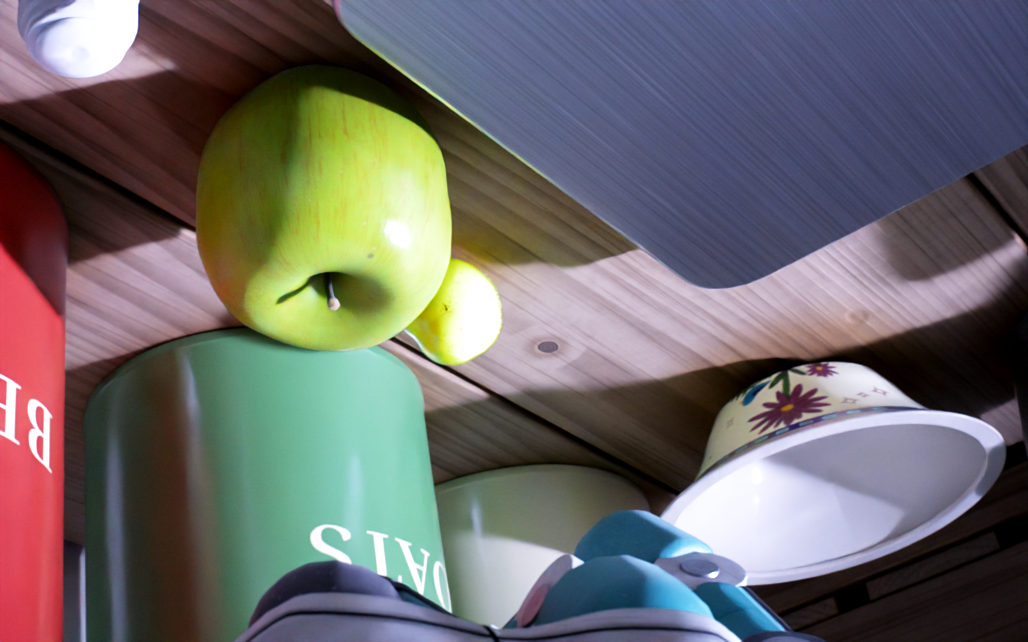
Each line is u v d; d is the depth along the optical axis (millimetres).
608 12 348
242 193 361
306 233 356
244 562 435
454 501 582
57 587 357
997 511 691
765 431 508
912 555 708
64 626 575
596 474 594
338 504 453
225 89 393
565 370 533
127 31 287
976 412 608
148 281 456
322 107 370
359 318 381
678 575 257
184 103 395
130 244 440
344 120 368
